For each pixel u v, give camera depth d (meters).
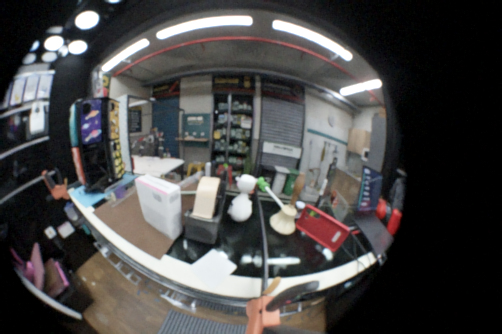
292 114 1.846
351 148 1.141
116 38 0.340
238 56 1.323
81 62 0.360
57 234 0.422
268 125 2.143
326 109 1.387
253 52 1.102
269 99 1.931
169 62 1.609
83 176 0.316
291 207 0.234
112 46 0.404
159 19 0.273
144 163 1.691
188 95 2.464
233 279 0.144
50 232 0.352
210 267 0.172
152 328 0.268
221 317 0.416
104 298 0.378
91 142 0.294
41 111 0.218
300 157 2.036
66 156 0.574
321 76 0.843
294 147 2.037
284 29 0.372
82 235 0.700
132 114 2.380
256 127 2.240
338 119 1.285
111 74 1.448
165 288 0.254
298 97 1.630
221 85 2.153
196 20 0.567
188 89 2.408
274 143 2.191
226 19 0.498
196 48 1.205
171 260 0.183
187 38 0.938
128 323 0.243
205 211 0.216
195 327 0.330
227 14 0.423
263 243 0.186
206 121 2.522
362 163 0.852
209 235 0.217
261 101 2.000
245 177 0.257
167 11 0.215
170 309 0.479
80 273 0.477
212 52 1.306
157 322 0.337
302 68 0.977
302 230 0.218
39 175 0.321
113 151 0.380
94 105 0.258
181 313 0.454
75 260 0.520
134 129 2.568
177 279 0.146
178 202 0.220
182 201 0.381
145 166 1.555
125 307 0.387
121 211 0.302
